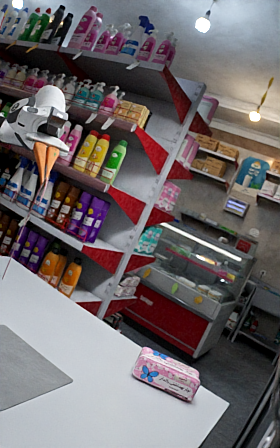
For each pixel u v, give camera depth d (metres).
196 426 0.875
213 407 1.022
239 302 5.103
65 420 0.685
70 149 1.827
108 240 2.081
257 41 3.584
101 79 2.159
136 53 1.748
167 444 0.748
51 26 2.038
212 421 0.934
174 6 3.612
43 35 2.059
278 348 4.976
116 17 4.401
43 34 2.063
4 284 1.253
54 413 0.691
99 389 0.861
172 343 3.588
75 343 1.057
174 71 5.381
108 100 1.768
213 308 3.458
